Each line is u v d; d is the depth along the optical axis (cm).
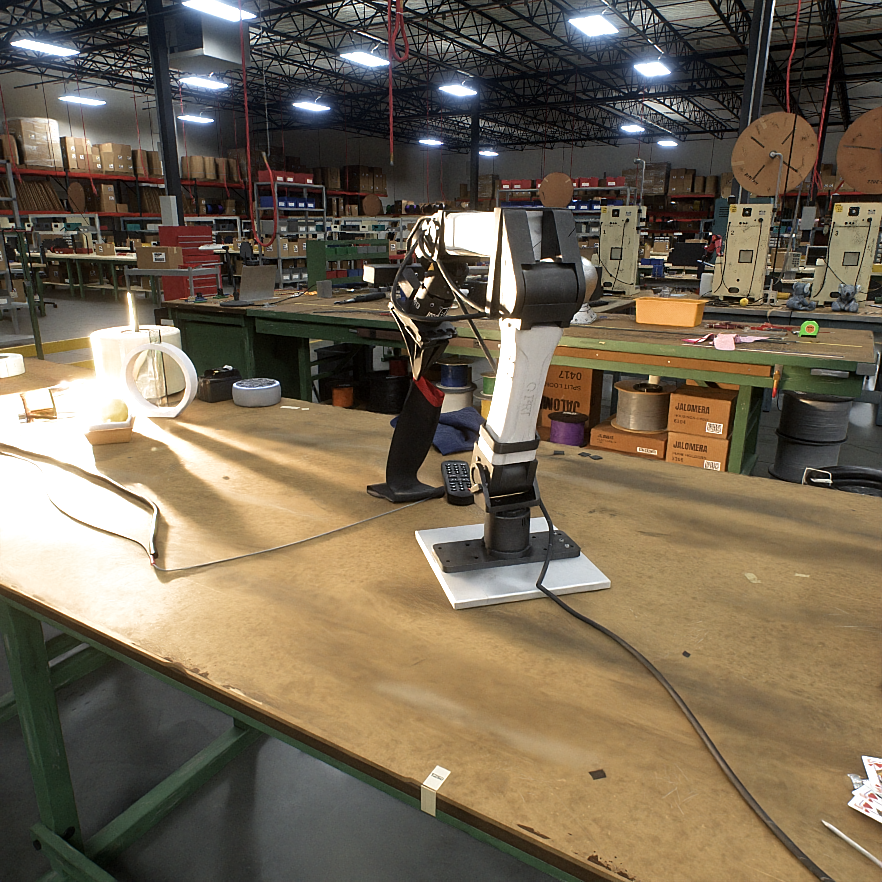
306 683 70.2
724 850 51.5
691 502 116.8
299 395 457.8
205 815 161.1
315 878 145.6
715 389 305.0
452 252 94.5
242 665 73.0
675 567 94.5
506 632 79.2
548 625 80.6
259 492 120.6
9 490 121.1
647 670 72.5
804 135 513.2
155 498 117.8
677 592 88.0
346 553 98.2
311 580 90.6
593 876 50.3
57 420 169.1
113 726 189.6
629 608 84.2
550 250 79.7
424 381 113.7
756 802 54.9
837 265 515.8
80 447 144.7
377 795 166.9
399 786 58.9
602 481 126.4
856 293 485.4
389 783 59.5
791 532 105.5
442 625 80.5
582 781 57.9
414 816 161.0
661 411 328.1
